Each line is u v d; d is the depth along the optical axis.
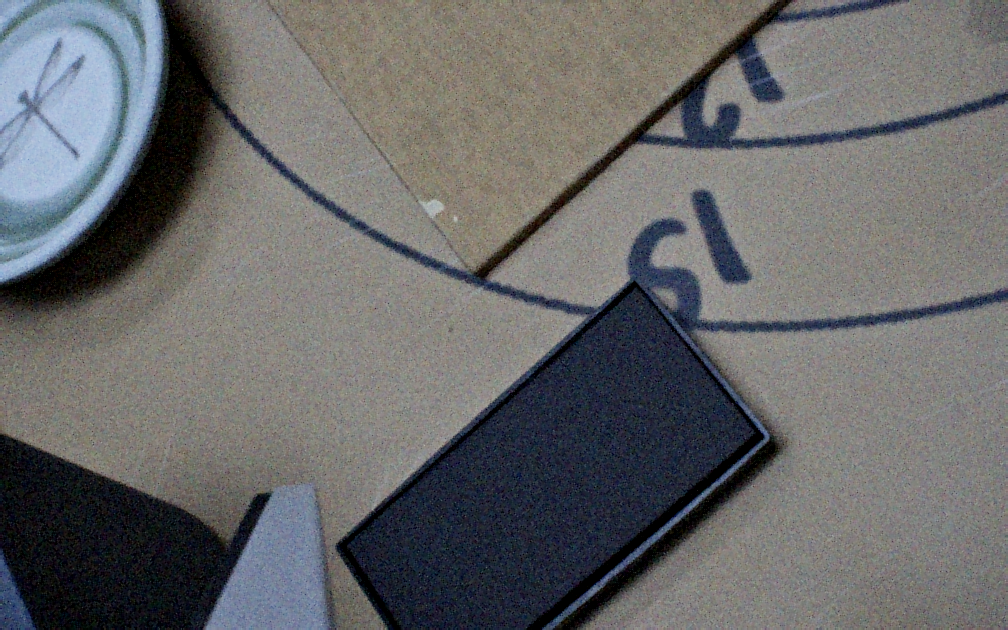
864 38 0.308
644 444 0.299
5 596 0.239
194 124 0.375
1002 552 0.273
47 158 0.382
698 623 0.294
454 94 0.341
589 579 0.299
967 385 0.283
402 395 0.333
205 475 0.349
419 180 0.339
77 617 0.261
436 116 0.341
